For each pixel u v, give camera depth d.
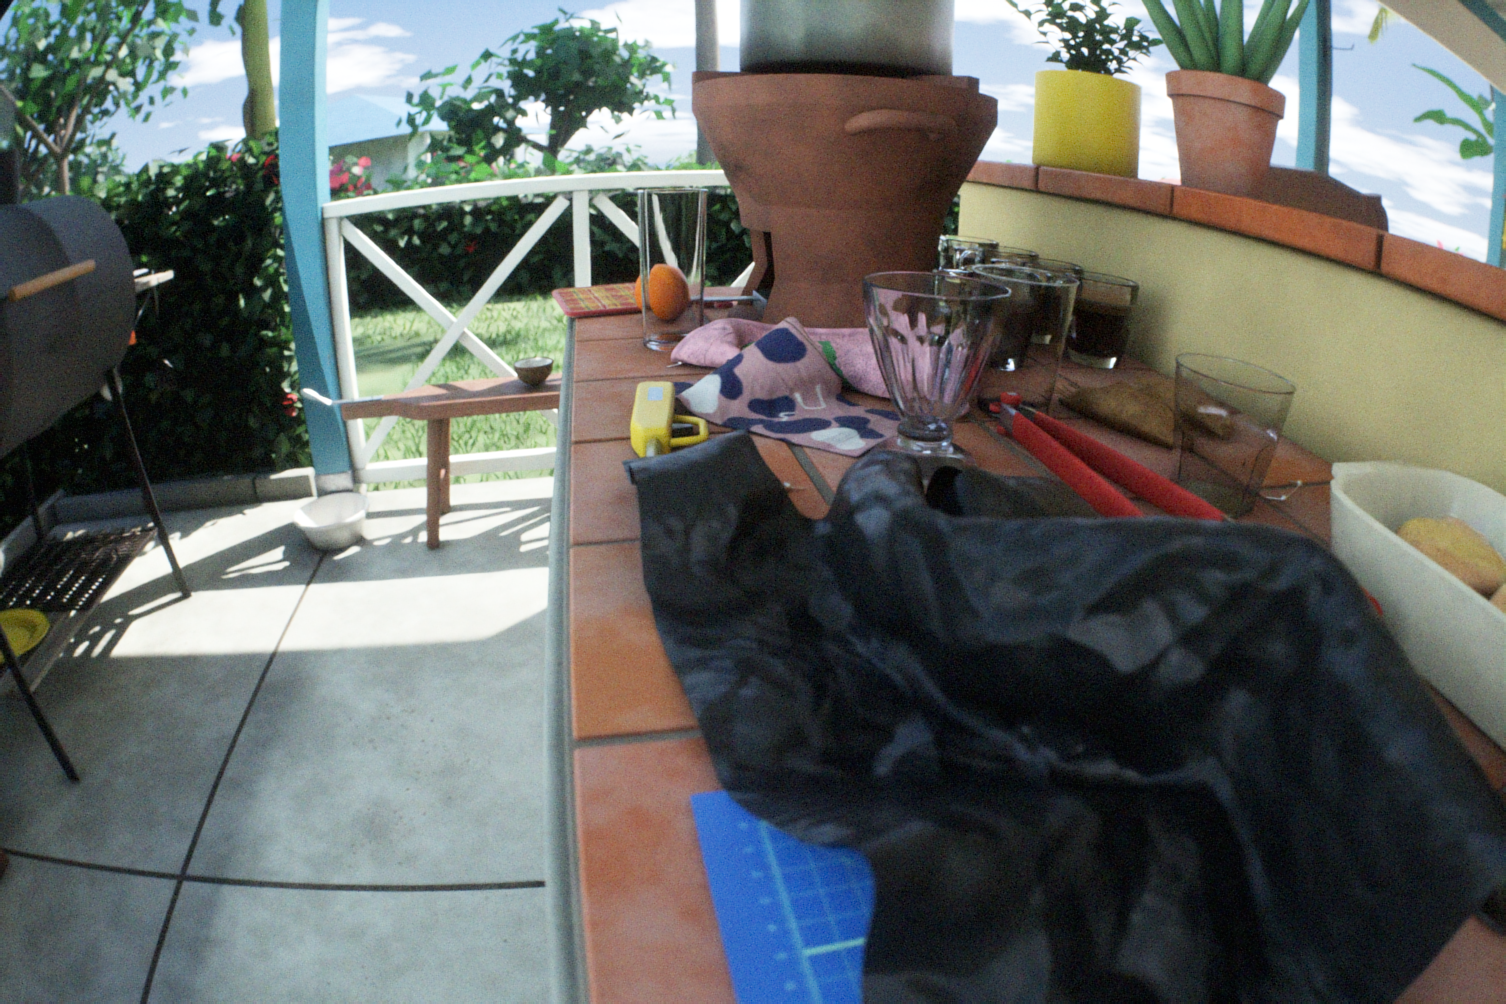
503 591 1.895
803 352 0.588
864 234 0.733
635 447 0.506
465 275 5.722
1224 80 0.611
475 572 1.973
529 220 5.729
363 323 5.008
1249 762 0.206
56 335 1.142
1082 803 0.188
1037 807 0.184
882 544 0.291
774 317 0.787
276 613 1.746
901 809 0.188
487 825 1.215
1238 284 0.638
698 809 0.238
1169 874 0.180
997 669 0.251
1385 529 0.300
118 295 1.392
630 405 0.603
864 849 0.166
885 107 0.632
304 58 1.644
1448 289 0.384
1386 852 0.139
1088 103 0.860
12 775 1.064
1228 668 0.213
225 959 0.868
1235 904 0.180
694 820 0.237
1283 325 0.588
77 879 0.903
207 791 1.180
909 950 0.164
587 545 0.405
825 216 0.726
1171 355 0.756
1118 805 0.189
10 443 1.093
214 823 1.113
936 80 0.669
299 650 1.616
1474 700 0.244
